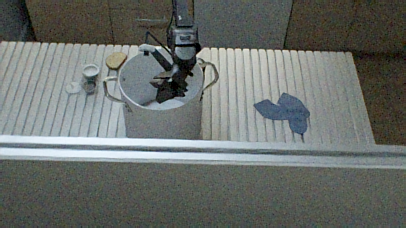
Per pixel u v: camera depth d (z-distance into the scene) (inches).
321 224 36.12
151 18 122.18
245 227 36.54
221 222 35.93
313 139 74.46
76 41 127.98
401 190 32.35
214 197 33.14
